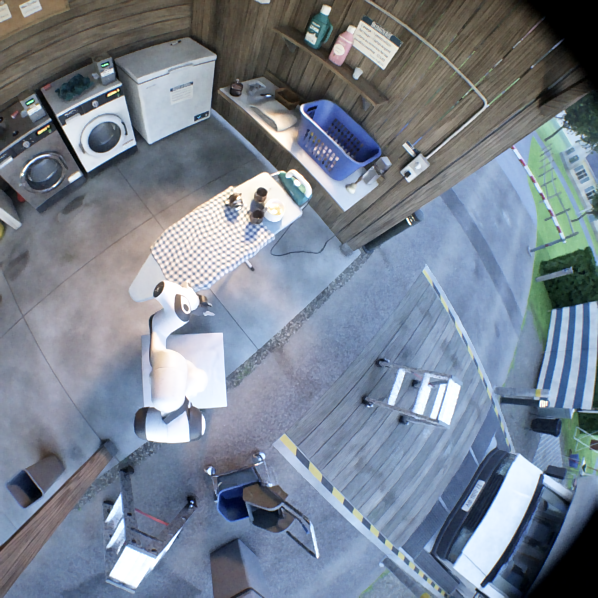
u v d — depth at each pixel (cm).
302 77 146.2
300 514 102.3
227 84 206.4
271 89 165.0
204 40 178.1
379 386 224.4
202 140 245.6
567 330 271.8
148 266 120.1
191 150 240.2
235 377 202.0
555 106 41.5
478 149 89.6
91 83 135.5
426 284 264.2
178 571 150.8
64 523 142.3
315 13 99.8
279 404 203.6
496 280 307.3
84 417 170.6
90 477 118.5
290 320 220.5
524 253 361.7
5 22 70.1
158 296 84.6
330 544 179.5
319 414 207.8
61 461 157.0
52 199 194.0
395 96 108.5
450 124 94.2
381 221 183.6
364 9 79.9
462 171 105.4
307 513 184.8
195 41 174.7
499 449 243.6
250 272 222.9
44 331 177.8
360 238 215.9
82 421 169.5
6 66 97.9
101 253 201.4
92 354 183.1
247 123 229.4
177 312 83.5
